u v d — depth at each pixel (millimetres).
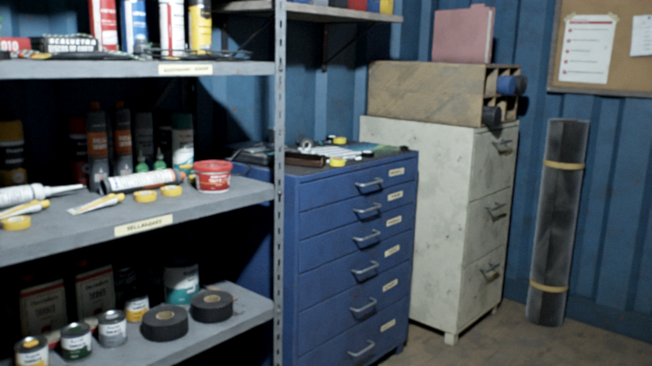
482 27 2340
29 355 1282
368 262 2059
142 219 1287
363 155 2020
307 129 2396
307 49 2314
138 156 1618
